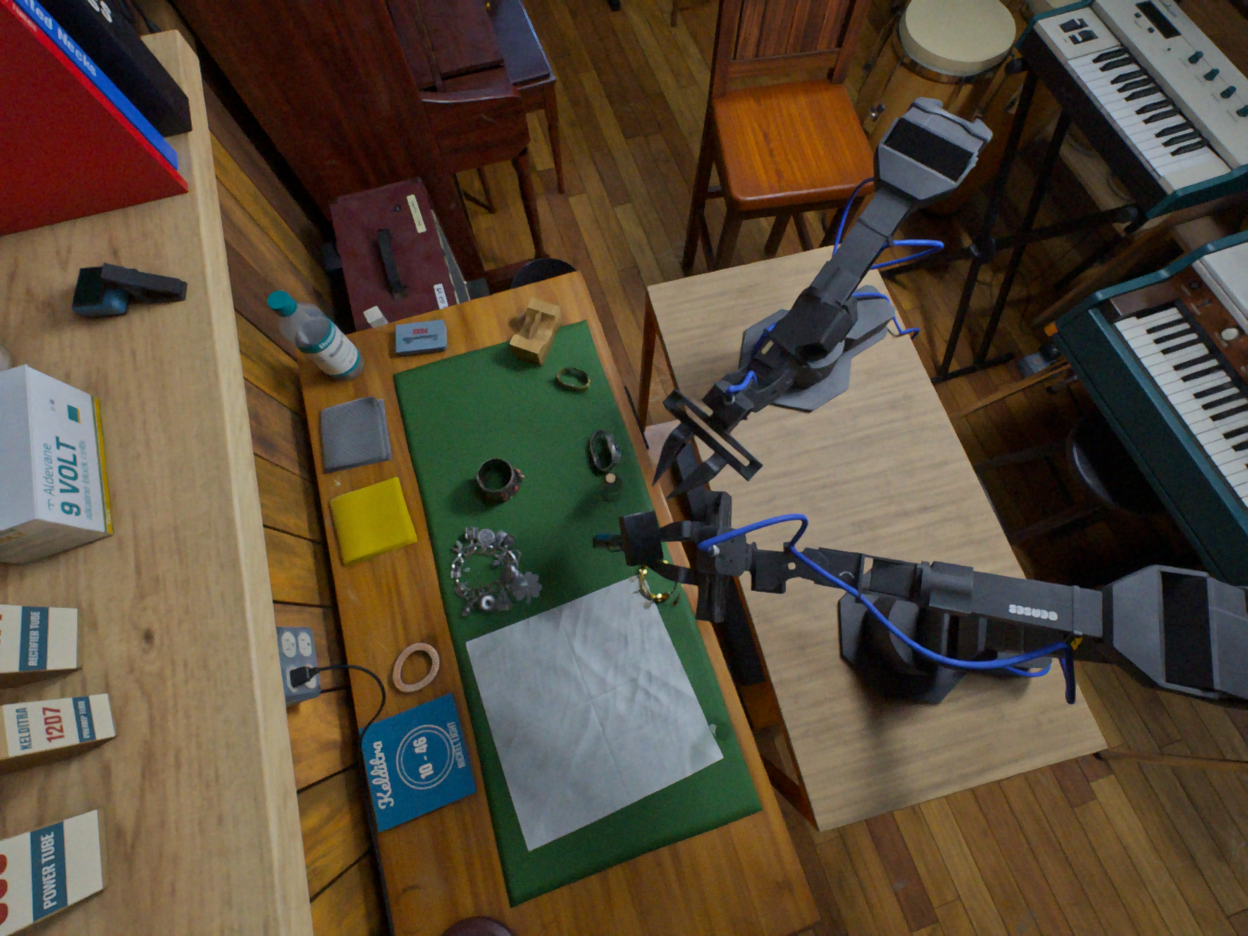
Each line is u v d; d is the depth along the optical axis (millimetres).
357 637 893
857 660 837
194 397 424
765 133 1443
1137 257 1710
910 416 973
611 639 889
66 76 386
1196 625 437
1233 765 1266
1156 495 1307
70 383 428
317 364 971
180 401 423
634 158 2305
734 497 927
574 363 1047
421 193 1354
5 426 358
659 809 814
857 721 819
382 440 995
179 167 495
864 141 1427
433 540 941
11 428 358
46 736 310
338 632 977
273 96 1197
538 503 961
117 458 408
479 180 2269
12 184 437
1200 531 1120
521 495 966
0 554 361
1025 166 2283
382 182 1467
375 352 1058
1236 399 1125
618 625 896
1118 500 1303
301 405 1122
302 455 1055
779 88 1486
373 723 842
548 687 866
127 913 321
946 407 1945
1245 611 441
